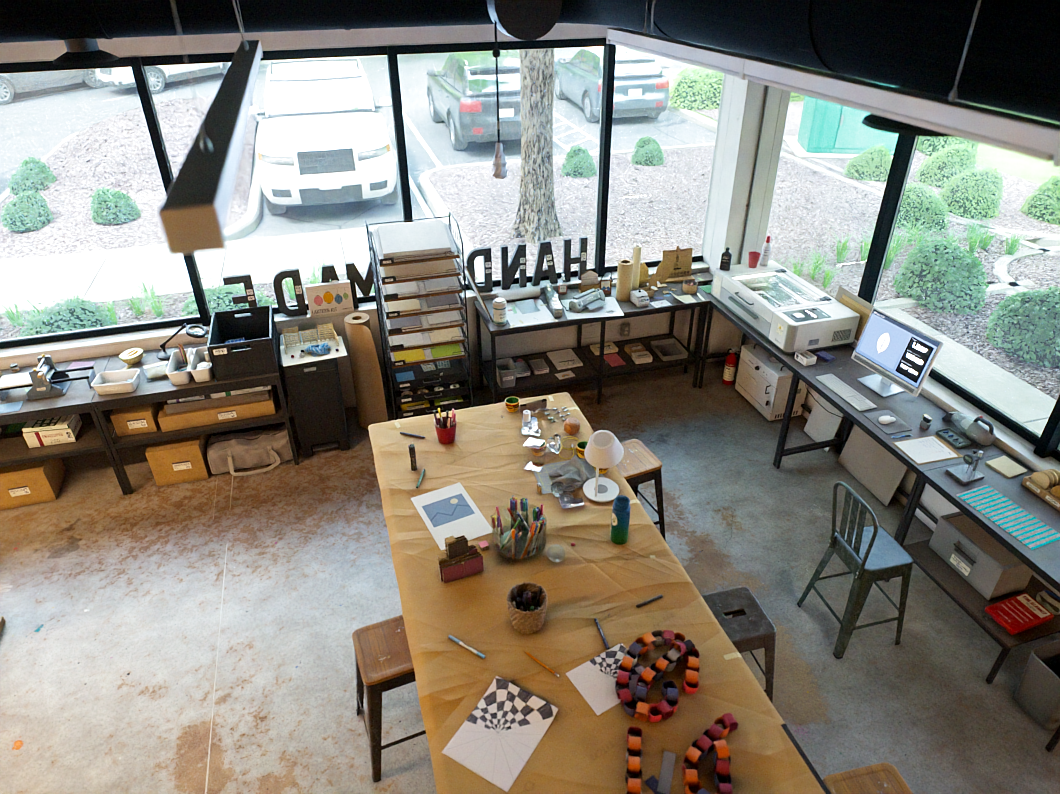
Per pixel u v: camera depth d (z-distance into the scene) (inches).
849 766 133.21
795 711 143.10
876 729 139.56
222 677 150.45
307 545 184.23
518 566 129.42
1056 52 59.25
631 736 99.20
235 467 209.09
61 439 192.90
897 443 163.86
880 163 467.32
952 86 72.72
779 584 172.07
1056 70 59.98
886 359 182.67
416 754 135.82
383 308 208.04
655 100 629.06
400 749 136.69
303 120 422.52
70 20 134.62
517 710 104.54
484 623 118.40
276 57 185.20
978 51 66.47
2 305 295.57
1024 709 142.46
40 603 167.72
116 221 388.38
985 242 365.39
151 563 178.86
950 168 454.63
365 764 134.14
